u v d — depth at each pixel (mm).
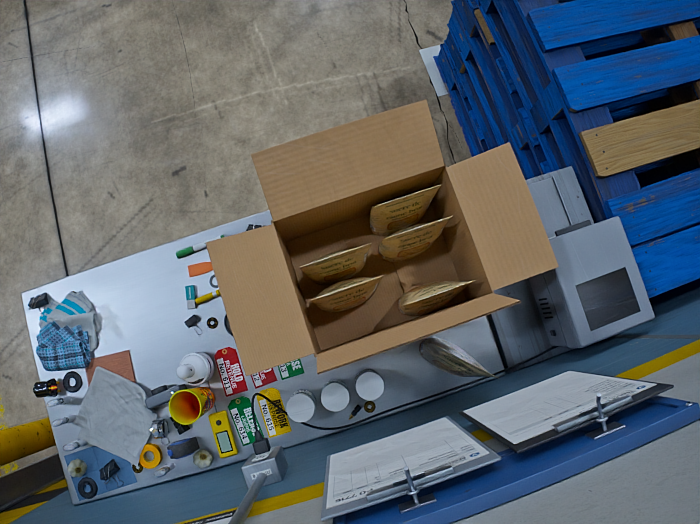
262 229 1063
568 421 600
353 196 1093
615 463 518
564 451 570
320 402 1253
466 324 1286
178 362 1264
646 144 1304
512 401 830
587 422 590
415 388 1260
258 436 1013
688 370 734
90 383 1238
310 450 1137
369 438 1077
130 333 1273
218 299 1290
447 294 1111
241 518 693
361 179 1075
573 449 566
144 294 1290
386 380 1263
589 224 1184
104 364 1256
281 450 1027
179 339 1273
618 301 1112
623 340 1154
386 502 607
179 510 911
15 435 1533
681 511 376
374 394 1164
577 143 1336
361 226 1319
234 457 1229
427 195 1131
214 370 1262
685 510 375
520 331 1284
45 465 1740
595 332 1101
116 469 1201
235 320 1007
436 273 1298
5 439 1475
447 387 1261
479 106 2058
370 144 1062
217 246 1031
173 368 1261
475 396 1148
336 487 672
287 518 704
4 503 1458
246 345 1001
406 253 1213
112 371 1253
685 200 1280
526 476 529
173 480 1227
